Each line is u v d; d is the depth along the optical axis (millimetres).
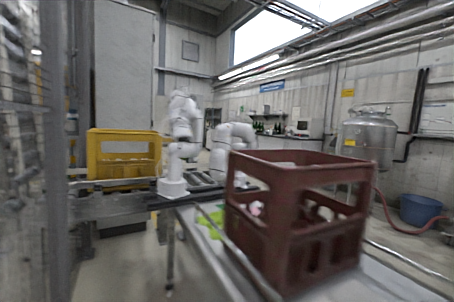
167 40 7389
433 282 1467
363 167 596
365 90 3256
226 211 687
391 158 2596
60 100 745
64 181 785
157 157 1253
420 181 2657
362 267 651
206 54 8181
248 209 752
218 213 936
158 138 1240
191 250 1655
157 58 7302
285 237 466
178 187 1021
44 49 650
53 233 787
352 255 639
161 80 7450
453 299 151
